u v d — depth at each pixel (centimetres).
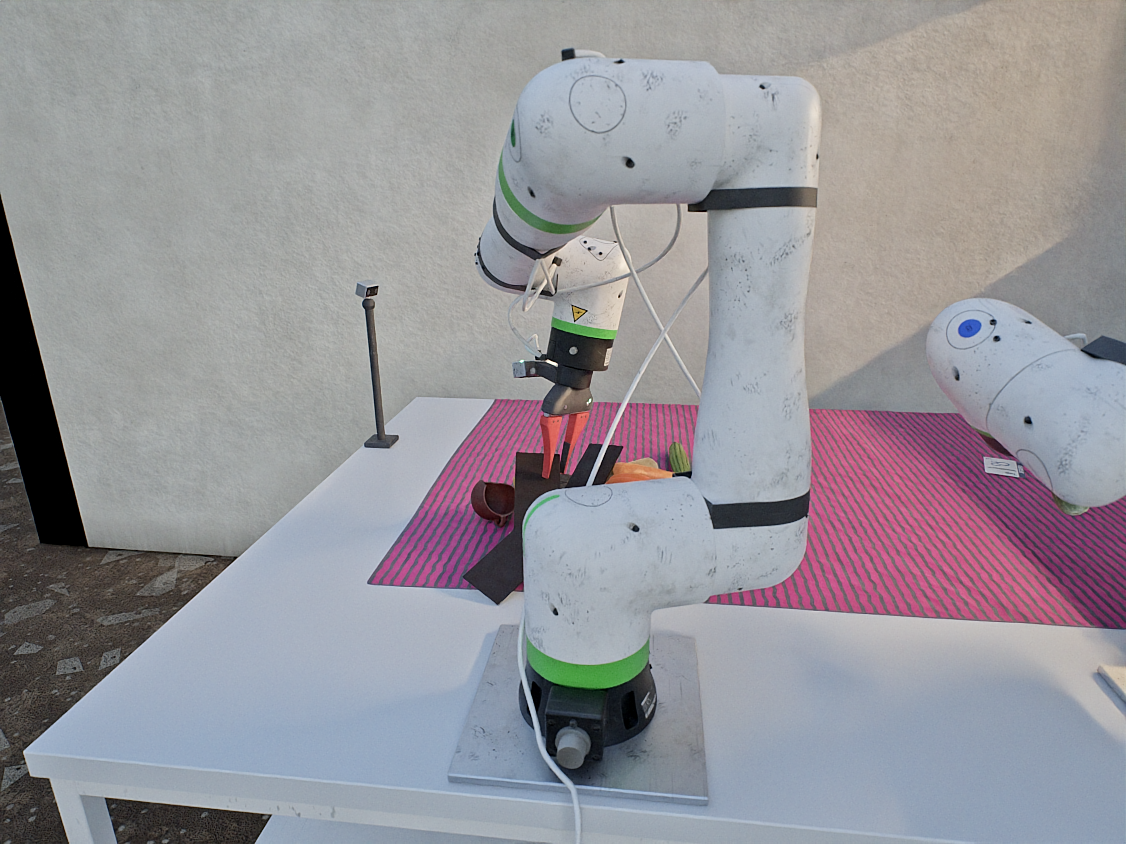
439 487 138.7
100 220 222.2
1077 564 110.0
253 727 78.2
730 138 63.1
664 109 60.2
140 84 207.1
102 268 227.4
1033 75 177.1
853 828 65.7
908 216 191.1
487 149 200.0
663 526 70.3
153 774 73.8
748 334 69.4
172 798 76.0
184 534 256.5
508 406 188.0
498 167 73.5
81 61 207.2
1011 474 142.6
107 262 226.5
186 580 243.7
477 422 176.0
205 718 79.5
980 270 193.0
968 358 67.3
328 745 75.6
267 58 200.1
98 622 220.7
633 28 185.5
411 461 151.8
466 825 72.1
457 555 113.6
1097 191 183.3
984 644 91.4
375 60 196.4
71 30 204.8
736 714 79.7
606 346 109.1
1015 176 184.7
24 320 237.2
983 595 102.0
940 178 187.2
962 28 175.9
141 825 151.1
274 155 208.5
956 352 68.5
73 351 238.5
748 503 71.5
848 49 180.6
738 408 70.8
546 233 74.7
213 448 243.3
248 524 251.4
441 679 85.5
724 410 71.7
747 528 72.3
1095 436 57.2
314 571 109.3
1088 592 102.6
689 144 61.5
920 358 202.5
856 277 197.9
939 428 169.8
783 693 82.9
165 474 249.3
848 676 85.7
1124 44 172.5
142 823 151.5
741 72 185.4
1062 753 74.1
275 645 91.9
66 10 203.2
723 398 71.7
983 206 187.9
